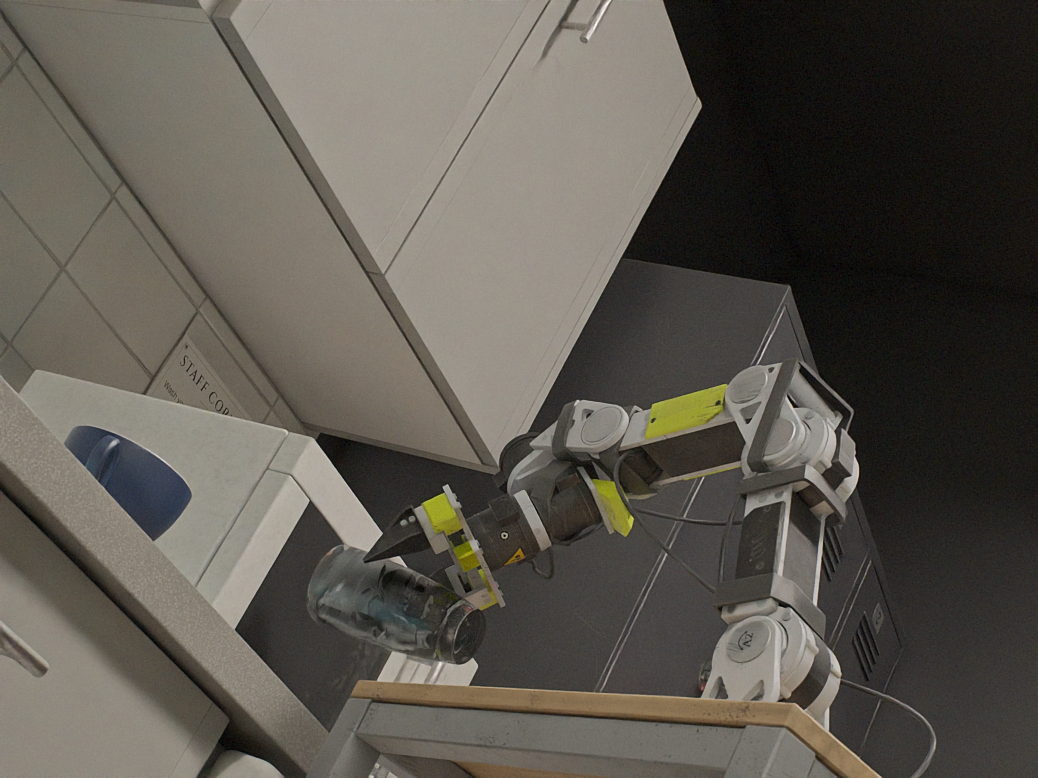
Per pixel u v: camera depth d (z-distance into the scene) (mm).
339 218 1853
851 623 2799
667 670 2242
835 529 2651
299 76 1732
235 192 1900
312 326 2091
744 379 1528
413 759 1380
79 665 1217
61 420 1800
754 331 2305
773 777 1020
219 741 1477
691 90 2429
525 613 2172
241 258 2025
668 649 2232
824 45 3079
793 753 1031
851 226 3470
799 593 1373
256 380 2247
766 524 1415
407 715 1313
